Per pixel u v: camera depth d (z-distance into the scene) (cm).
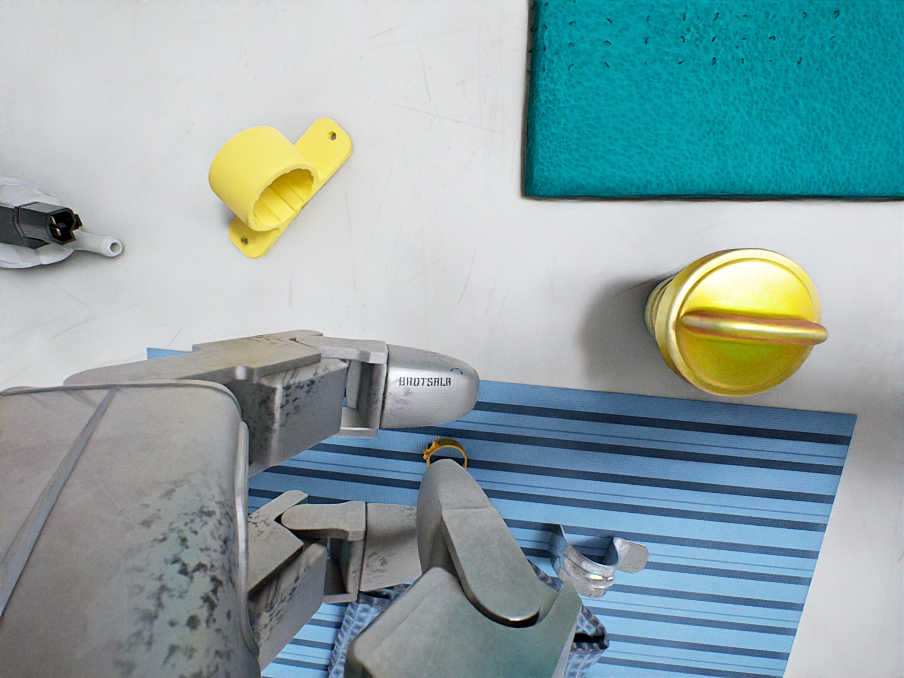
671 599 18.0
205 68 15.7
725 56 13.5
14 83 16.4
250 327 17.4
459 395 11.0
